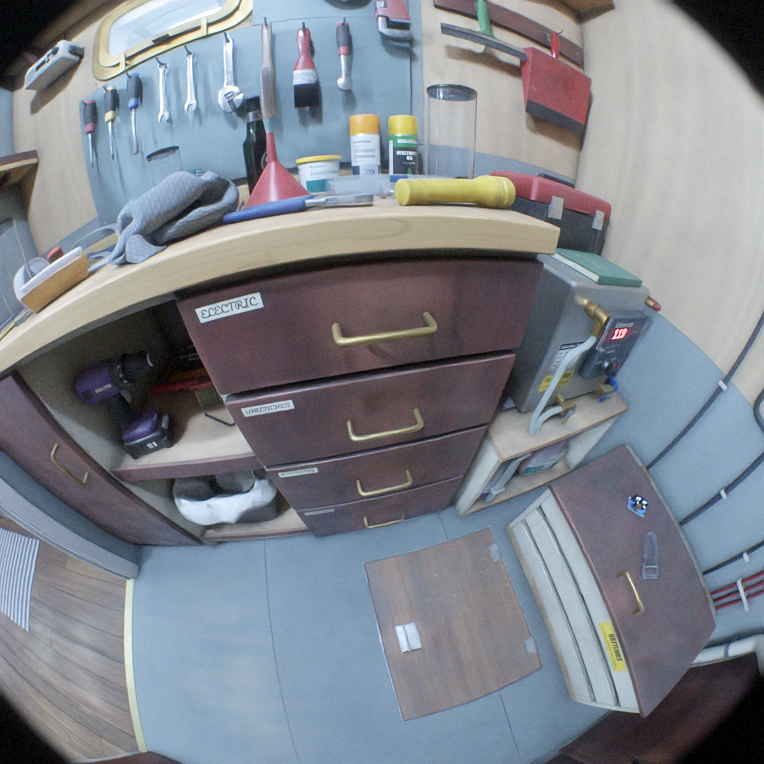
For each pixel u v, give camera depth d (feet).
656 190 1.084
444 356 1.113
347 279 0.804
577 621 1.297
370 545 2.570
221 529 2.365
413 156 1.479
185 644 1.537
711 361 1.032
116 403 1.210
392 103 1.350
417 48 1.008
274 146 0.987
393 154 1.481
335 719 1.191
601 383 1.979
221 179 0.735
